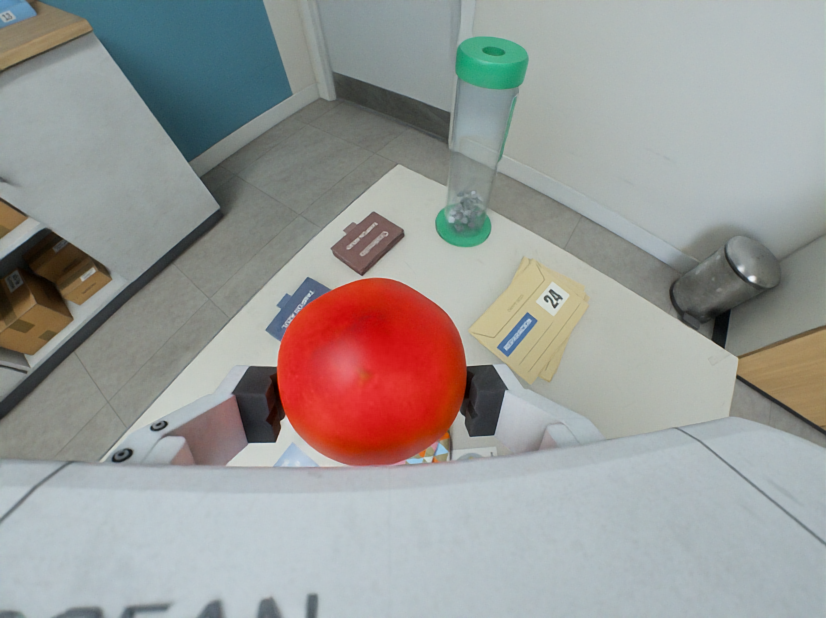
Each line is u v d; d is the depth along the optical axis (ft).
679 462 0.164
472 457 1.144
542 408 0.255
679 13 2.490
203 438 0.215
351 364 0.214
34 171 2.449
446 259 1.569
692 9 2.411
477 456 1.144
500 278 1.529
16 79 2.050
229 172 5.386
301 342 0.232
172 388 1.232
